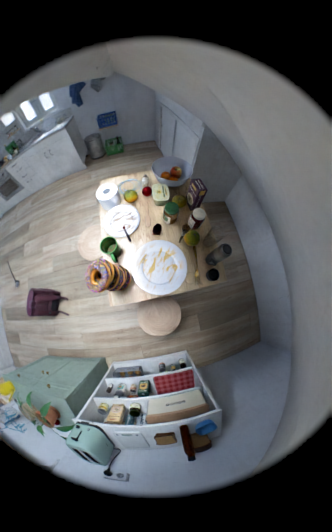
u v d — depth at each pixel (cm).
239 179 114.6
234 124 13.9
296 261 25.9
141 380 87.2
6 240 151.1
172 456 22.4
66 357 114.2
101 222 69.3
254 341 123.0
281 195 17.4
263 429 19.5
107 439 28.7
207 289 136.1
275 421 19.6
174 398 58.2
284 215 22.8
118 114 120.7
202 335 126.9
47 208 159.0
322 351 6.5
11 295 132.8
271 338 104.0
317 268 10.4
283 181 12.2
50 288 136.1
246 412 40.2
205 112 24.5
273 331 102.1
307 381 8.7
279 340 91.1
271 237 96.9
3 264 142.4
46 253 144.8
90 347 123.9
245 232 134.6
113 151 171.6
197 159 89.8
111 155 178.2
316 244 9.1
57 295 126.2
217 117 19.2
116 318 130.7
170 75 8.6
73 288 136.4
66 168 151.0
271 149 9.0
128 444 29.2
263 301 120.2
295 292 39.8
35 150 93.3
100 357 121.9
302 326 25.6
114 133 156.0
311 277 14.0
